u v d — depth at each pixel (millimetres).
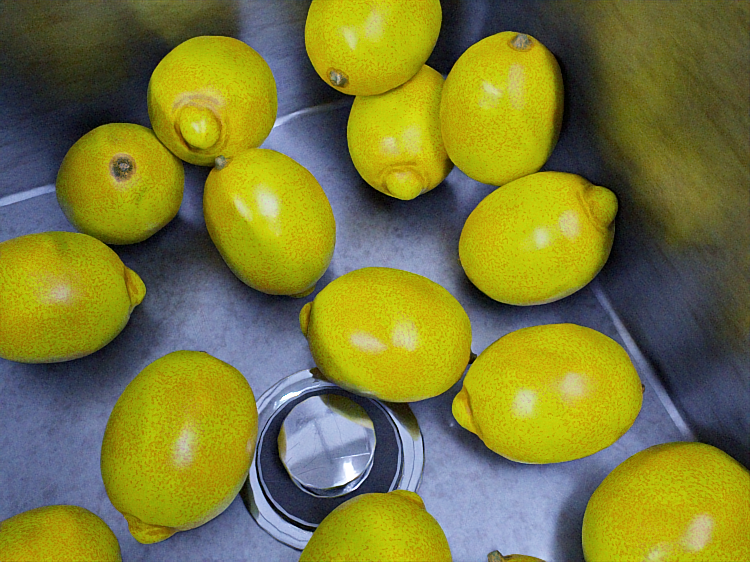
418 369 369
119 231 424
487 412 362
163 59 419
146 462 336
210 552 380
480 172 424
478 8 492
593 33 381
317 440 382
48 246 389
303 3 457
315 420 387
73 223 432
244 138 413
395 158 443
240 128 408
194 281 462
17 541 316
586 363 352
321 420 387
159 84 403
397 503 335
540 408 349
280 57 485
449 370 377
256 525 387
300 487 394
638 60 353
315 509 391
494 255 408
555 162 464
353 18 402
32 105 444
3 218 487
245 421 362
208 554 380
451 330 377
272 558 379
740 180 313
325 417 388
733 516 317
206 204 409
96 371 431
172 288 460
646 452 355
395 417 416
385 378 372
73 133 473
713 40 302
